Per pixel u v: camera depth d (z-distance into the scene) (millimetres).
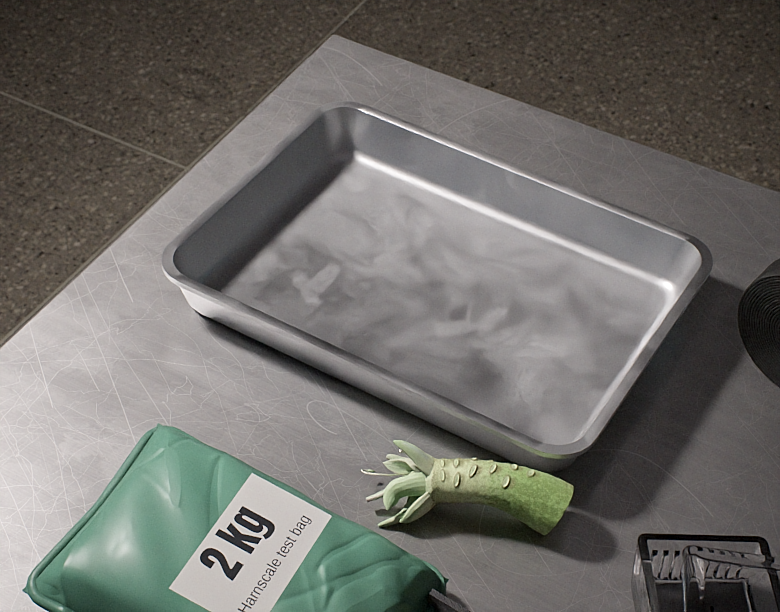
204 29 2789
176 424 946
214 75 2691
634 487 929
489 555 887
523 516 883
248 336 1004
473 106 1197
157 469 836
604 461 943
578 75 2748
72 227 2386
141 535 801
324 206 1098
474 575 876
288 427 949
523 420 959
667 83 2742
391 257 1062
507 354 1000
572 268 1063
